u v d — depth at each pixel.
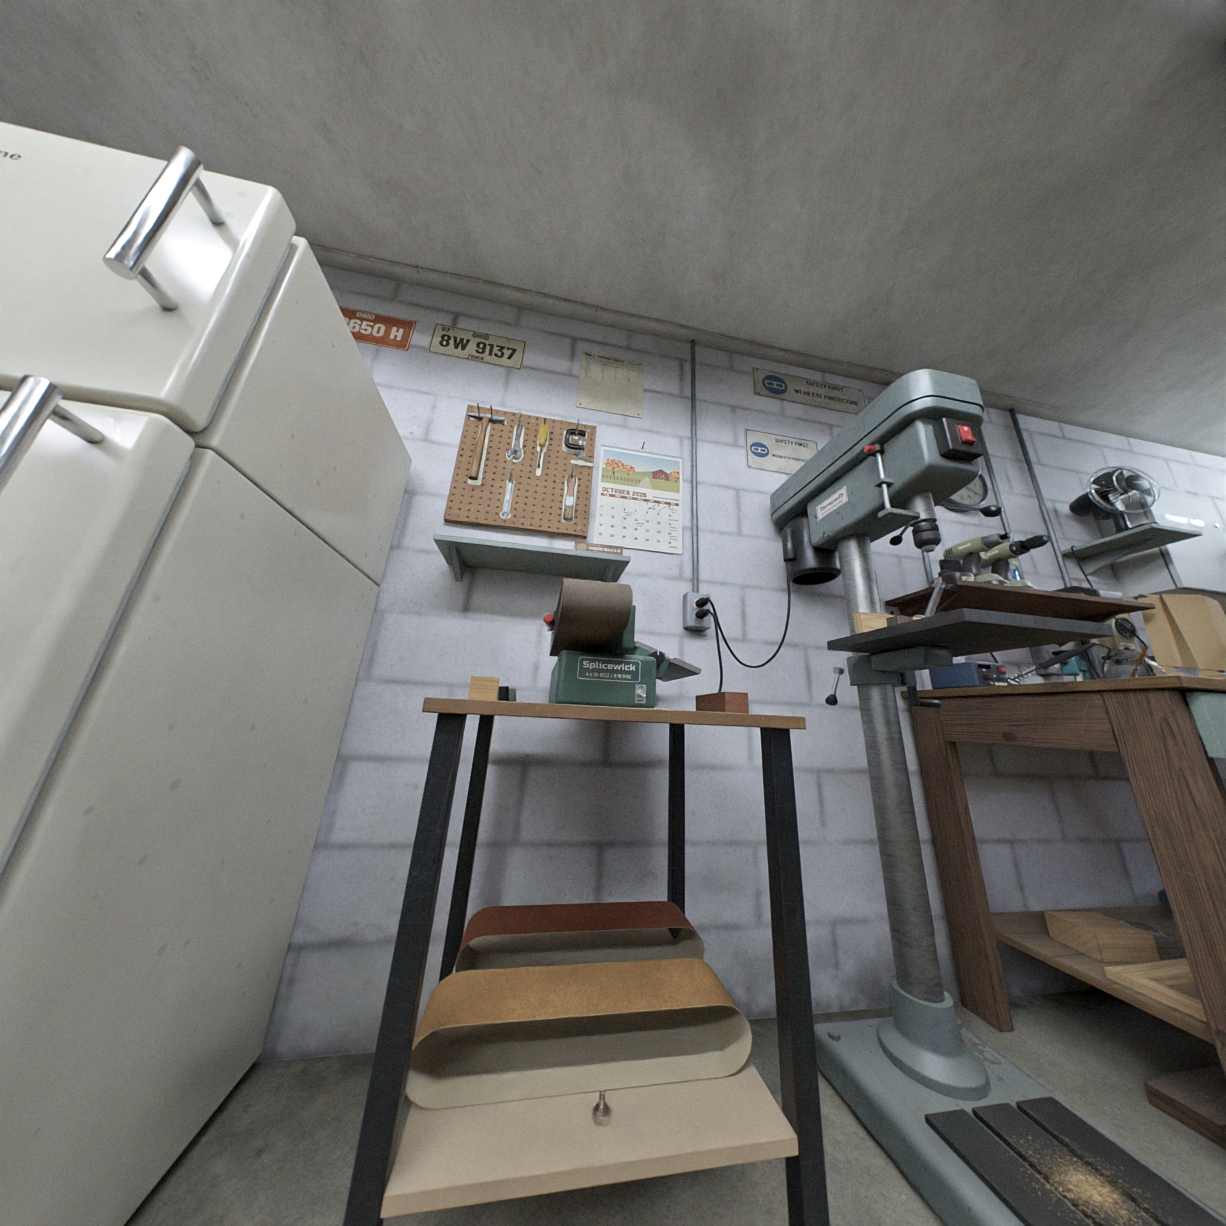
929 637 0.726
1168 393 1.629
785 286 1.298
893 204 1.083
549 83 0.903
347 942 0.810
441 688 0.986
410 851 0.875
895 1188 0.582
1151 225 1.102
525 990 0.510
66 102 0.967
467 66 0.885
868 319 1.391
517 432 1.213
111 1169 0.452
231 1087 0.645
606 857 0.944
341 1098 0.676
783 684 1.163
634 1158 0.388
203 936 0.549
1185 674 0.875
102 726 0.389
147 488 0.405
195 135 1.013
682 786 0.885
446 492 1.145
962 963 0.986
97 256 0.452
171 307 0.447
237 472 0.517
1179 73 0.850
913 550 1.413
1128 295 1.278
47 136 0.487
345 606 0.836
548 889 0.902
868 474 0.935
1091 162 0.987
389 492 0.990
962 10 0.788
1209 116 0.906
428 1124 0.410
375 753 0.919
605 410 1.337
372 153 1.031
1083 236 1.133
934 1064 0.679
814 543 1.101
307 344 0.623
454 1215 0.527
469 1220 0.522
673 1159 0.392
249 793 0.608
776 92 0.901
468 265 1.281
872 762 0.873
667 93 0.910
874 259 1.212
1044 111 0.910
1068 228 1.117
